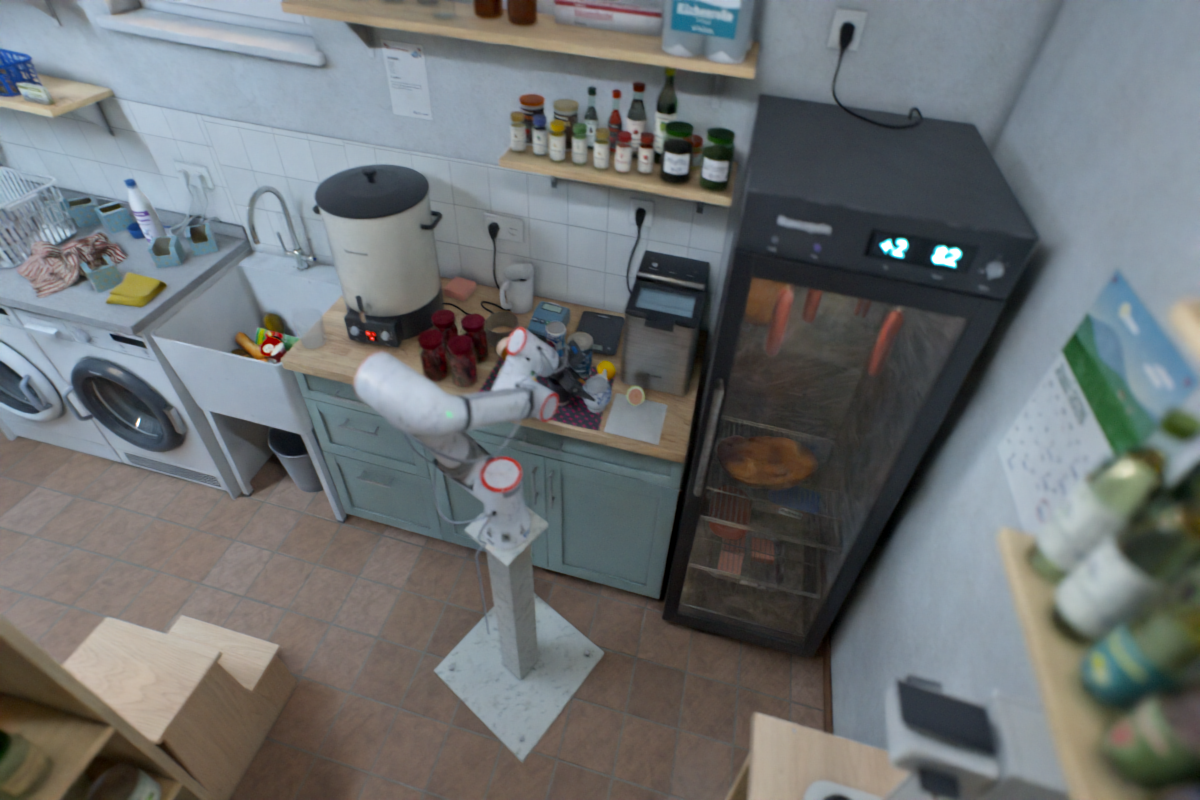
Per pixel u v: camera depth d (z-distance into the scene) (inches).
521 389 59.32
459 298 91.31
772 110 63.46
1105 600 25.76
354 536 104.78
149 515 105.60
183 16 85.25
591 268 87.86
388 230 73.42
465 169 83.20
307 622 93.58
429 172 84.86
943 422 65.95
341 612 94.97
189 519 105.37
